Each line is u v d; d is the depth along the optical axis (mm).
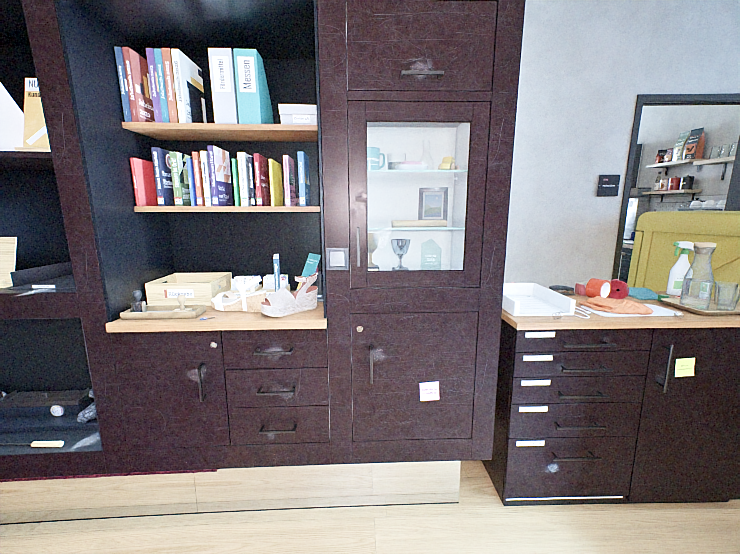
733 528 1519
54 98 1147
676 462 1527
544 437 1485
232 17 1238
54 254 1649
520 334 1386
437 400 1413
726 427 1503
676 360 1433
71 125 1164
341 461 1447
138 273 1454
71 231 1228
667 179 4166
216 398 1372
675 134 4184
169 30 1333
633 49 2493
